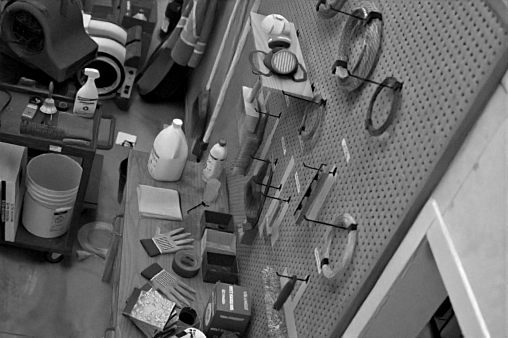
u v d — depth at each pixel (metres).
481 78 1.516
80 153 3.407
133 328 2.689
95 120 3.639
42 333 3.555
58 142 3.392
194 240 3.162
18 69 4.359
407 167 1.781
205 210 3.227
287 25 2.826
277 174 2.809
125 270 2.901
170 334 2.719
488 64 1.516
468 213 1.522
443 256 1.561
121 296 2.790
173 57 4.808
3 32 4.317
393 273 1.767
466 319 1.427
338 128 2.284
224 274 2.967
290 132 2.756
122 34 5.196
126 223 3.111
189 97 5.225
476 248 1.467
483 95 1.521
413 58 1.866
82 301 3.792
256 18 2.894
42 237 3.821
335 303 2.034
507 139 1.437
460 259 1.516
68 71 4.360
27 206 3.741
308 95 2.537
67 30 4.364
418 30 1.868
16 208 3.734
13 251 3.902
